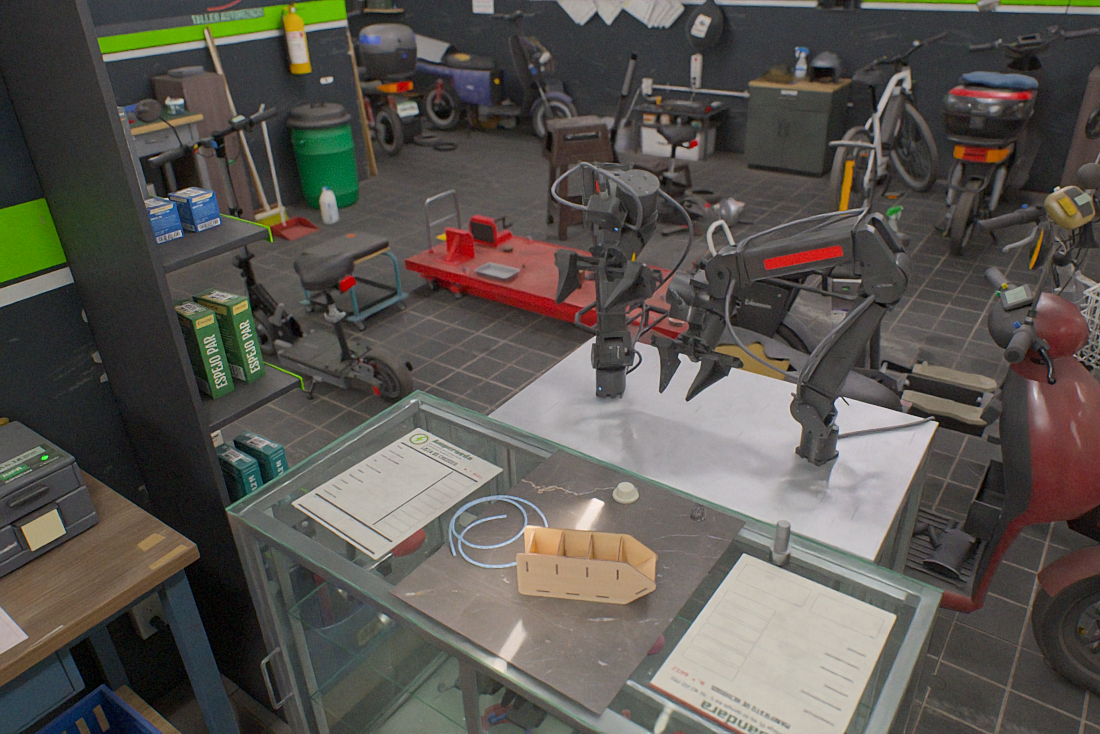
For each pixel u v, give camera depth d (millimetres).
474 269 4246
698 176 6200
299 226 5472
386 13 8390
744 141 6673
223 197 5099
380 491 1337
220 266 4875
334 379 3415
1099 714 1995
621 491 1286
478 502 1301
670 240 5002
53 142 1470
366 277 4643
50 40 1324
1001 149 4129
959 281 4310
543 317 4096
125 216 1424
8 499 1258
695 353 1357
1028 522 1815
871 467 1381
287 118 5699
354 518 1278
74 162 1454
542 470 1372
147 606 1975
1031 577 2407
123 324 1622
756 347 2269
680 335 1357
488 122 7888
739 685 976
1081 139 4954
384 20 8446
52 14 1286
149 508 1957
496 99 7316
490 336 3928
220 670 2191
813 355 1232
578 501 1296
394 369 3250
